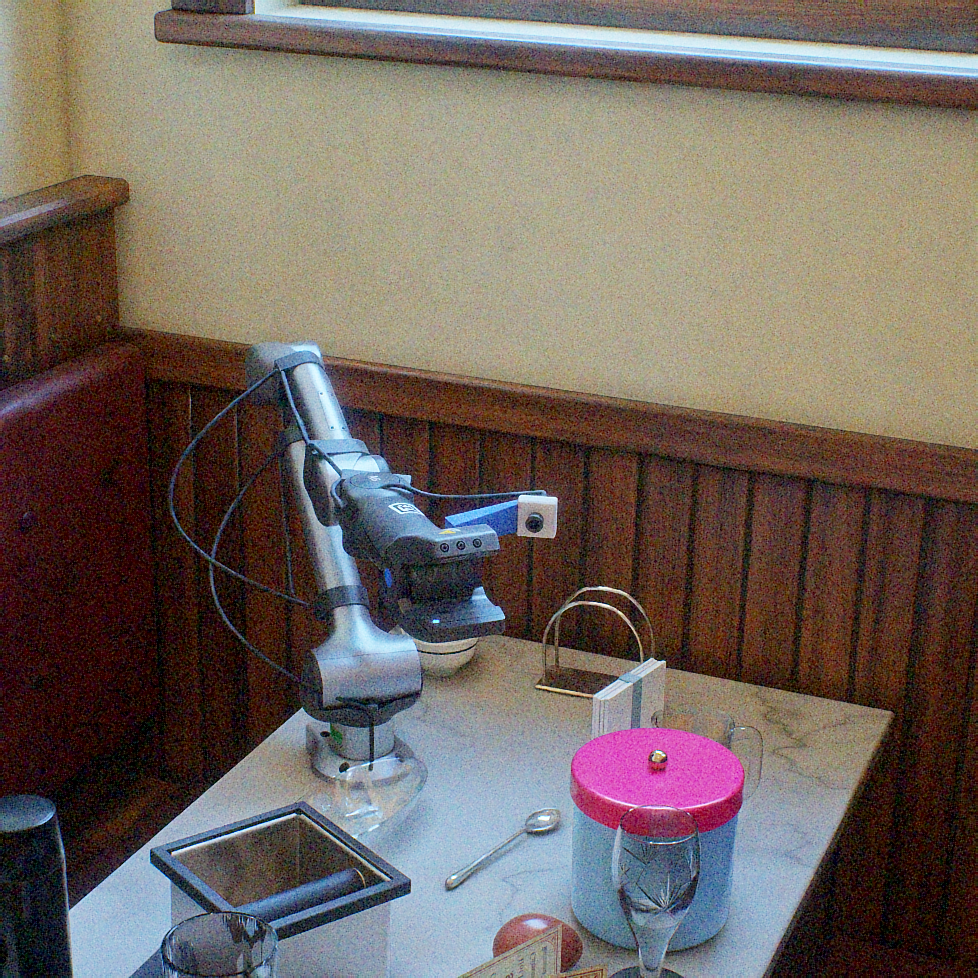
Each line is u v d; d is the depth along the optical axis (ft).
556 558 7.520
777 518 7.108
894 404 6.813
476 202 7.189
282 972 5.194
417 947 5.630
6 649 7.158
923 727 7.146
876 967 7.149
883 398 6.822
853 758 6.753
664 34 6.982
